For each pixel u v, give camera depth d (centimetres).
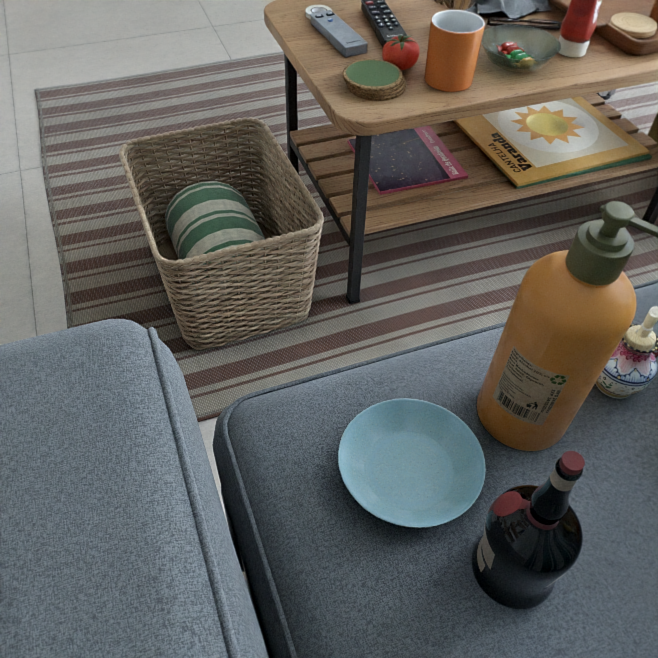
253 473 55.2
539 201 150.1
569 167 128.6
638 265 136.4
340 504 52.3
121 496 35.7
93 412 39.2
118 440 38.0
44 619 31.4
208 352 118.7
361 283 131.3
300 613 47.6
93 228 140.9
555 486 38.0
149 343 44.4
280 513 52.3
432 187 125.8
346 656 45.2
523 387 50.2
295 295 116.4
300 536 50.8
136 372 41.6
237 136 127.8
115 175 153.5
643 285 71.8
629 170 131.1
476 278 132.9
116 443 37.8
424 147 133.5
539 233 142.6
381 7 115.9
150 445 38.1
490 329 67.1
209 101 176.3
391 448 55.2
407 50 101.5
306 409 58.8
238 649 32.0
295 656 46.2
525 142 134.2
